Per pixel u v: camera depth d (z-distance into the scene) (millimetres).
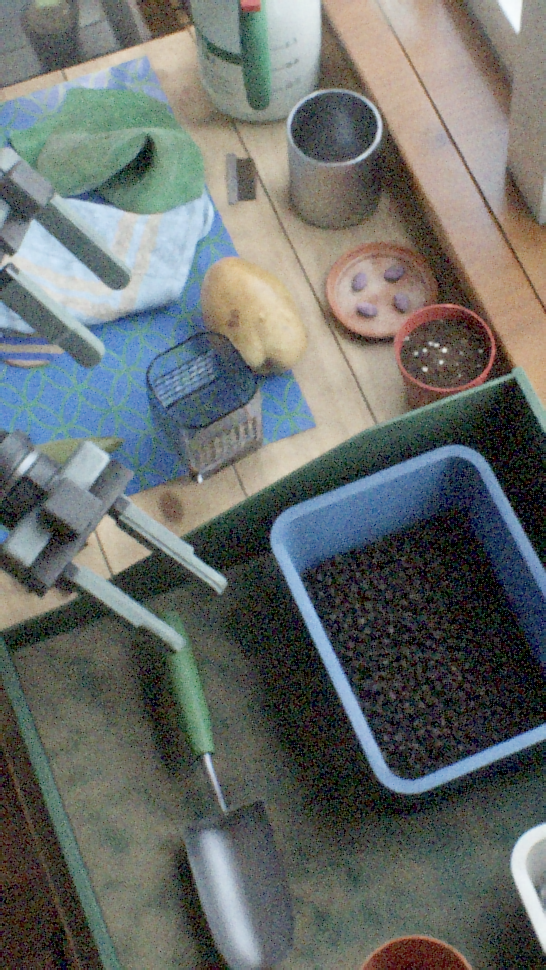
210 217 1808
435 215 1736
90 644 1614
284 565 1534
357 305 1766
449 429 1601
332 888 1516
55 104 1887
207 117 1882
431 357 1681
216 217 1823
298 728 1579
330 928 1501
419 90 1802
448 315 1696
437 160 1764
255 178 1845
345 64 1913
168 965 1487
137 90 1895
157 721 1581
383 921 1504
